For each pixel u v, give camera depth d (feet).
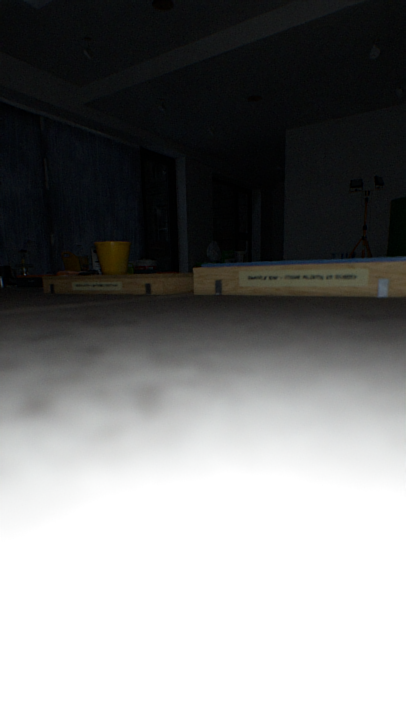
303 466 0.634
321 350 1.552
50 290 7.297
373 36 13.145
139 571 0.417
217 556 0.437
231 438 0.747
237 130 21.570
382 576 0.403
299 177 21.753
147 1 12.221
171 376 1.208
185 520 0.502
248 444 0.719
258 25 13.088
